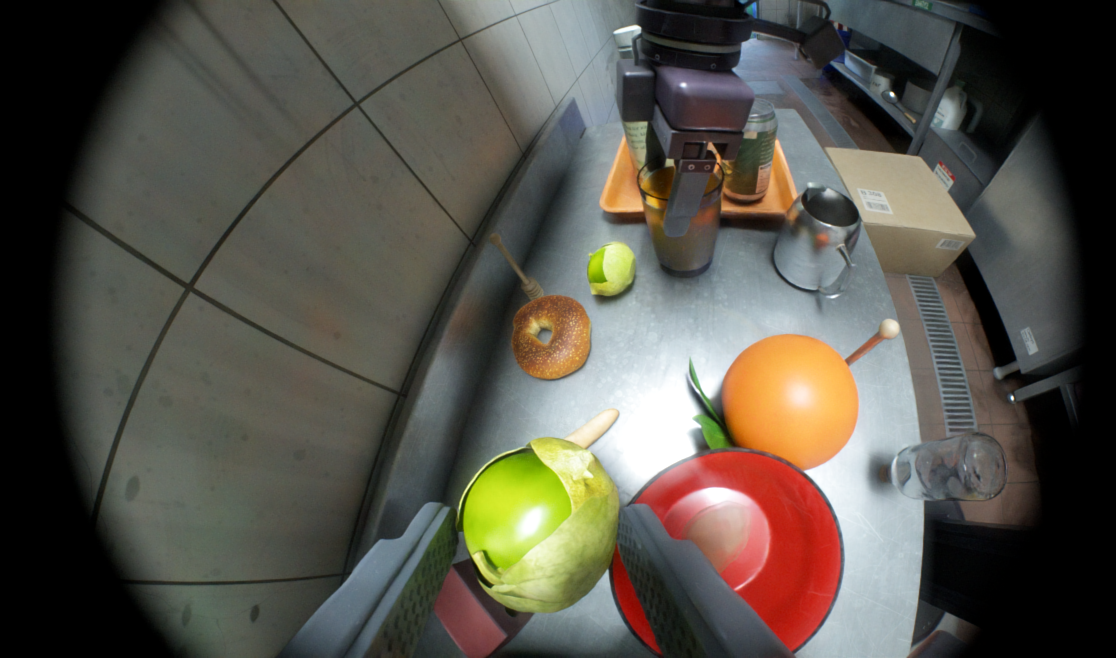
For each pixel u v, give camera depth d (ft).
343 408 0.657
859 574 0.367
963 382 1.581
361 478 0.686
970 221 1.660
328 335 0.621
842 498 0.482
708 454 0.491
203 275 0.336
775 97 5.183
